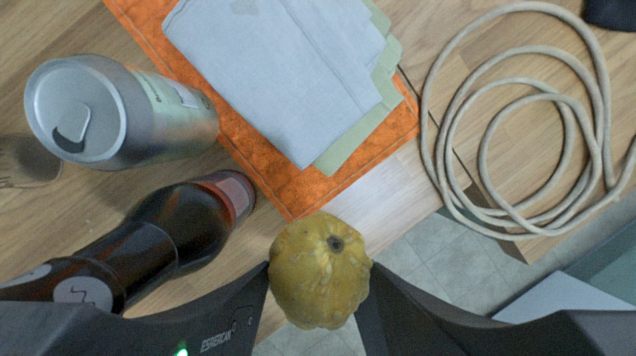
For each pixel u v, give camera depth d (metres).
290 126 0.226
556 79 0.261
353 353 1.340
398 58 0.238
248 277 0.111
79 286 0.069
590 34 0.248
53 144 0.133
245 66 0.216
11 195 0.239
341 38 0.220
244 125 0.241
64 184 0.241
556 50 0.247
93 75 0.124
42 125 0.131
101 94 0.127
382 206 0.268
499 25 0.248
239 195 0.192
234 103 0.220
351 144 0.247
